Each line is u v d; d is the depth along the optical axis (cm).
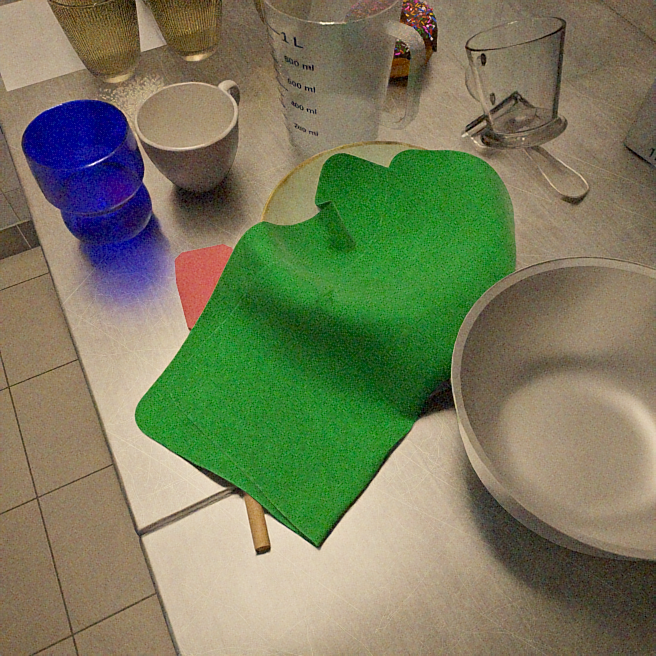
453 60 69.6
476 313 41.0
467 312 43.5
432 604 40.0
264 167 61.2
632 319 45.4
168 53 71.1
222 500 43.8
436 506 43.3
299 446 45.4
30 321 160.8
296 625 39.4
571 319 46.8
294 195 52.0
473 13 74.3
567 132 63.1
